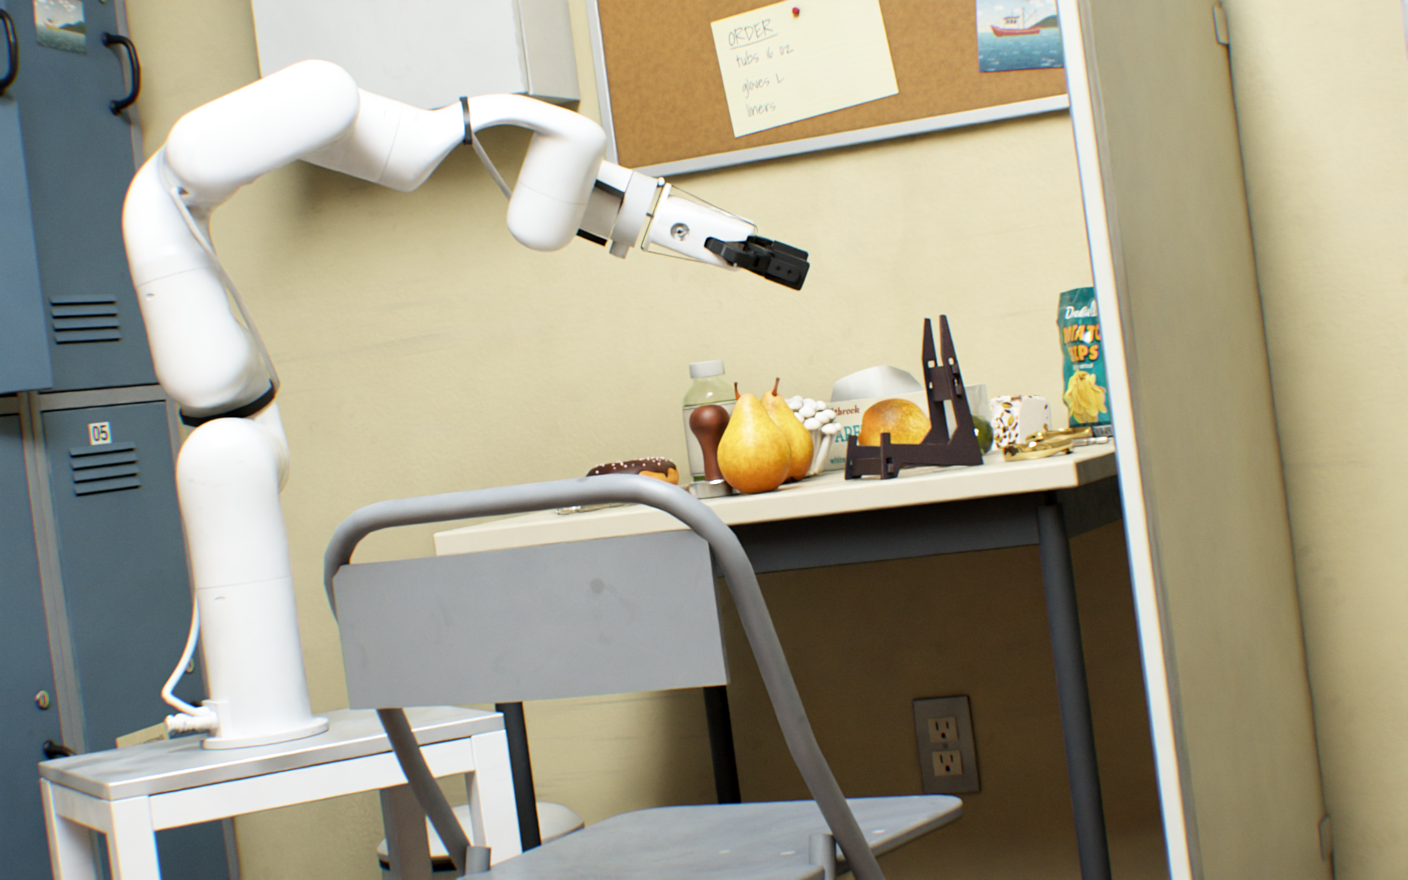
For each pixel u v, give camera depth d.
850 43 3.070
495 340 3.296
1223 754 2.512
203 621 2.546
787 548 2.514
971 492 2.408
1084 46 2.349
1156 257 2.497
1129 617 2.993
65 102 3.323
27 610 3.140
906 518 2.467
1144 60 2.549
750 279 3.154
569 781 3.291
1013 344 3.029
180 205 2.500
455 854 2.304
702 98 3.150
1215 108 2.816
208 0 3.437
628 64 3.186
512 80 3.096
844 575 3.128
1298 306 2.896
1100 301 2.350
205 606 2.539
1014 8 2.988
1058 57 2.971
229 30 3.427
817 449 2.809
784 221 3.132
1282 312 2.903
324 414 3.402
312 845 3.449
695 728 3.218
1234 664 2.595
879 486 2.442
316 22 3.199
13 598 3.119
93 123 3.372
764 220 3.142
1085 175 2.349
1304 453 2.902
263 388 2.656
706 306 3.179
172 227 2.544
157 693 3.357
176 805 2.380
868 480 2.520
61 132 3.308
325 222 3.385
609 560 2.037
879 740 3.123
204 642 2.550
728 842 2.278
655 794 3.245
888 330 3.088
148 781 2.368
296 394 3.417
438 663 2.120
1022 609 3.043
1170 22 2.671
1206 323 2.655
